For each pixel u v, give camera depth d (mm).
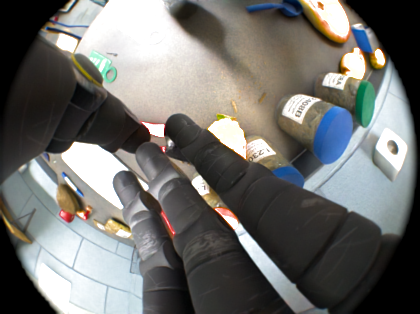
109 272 425
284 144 261
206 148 65
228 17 115
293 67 161
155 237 55
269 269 182
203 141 71
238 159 58
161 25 118
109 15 72
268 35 130
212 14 111
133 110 203
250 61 164
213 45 149
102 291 285
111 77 158
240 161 56
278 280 151
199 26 126
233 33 134
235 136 174
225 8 102
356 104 86
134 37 122
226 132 176
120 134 58
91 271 335
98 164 261
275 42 137
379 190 70
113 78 159
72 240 364
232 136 172
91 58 121
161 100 199
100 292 269
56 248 229
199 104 208
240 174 51
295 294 102
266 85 188
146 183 305
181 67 169
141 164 74
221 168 56
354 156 154
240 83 188
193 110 214
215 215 53
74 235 397
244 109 215
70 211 306
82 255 360
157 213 71
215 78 183
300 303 79
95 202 367
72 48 246
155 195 68
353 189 133
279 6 71
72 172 277
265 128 238
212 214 50
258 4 81
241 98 204
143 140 79
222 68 173
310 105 130
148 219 62
